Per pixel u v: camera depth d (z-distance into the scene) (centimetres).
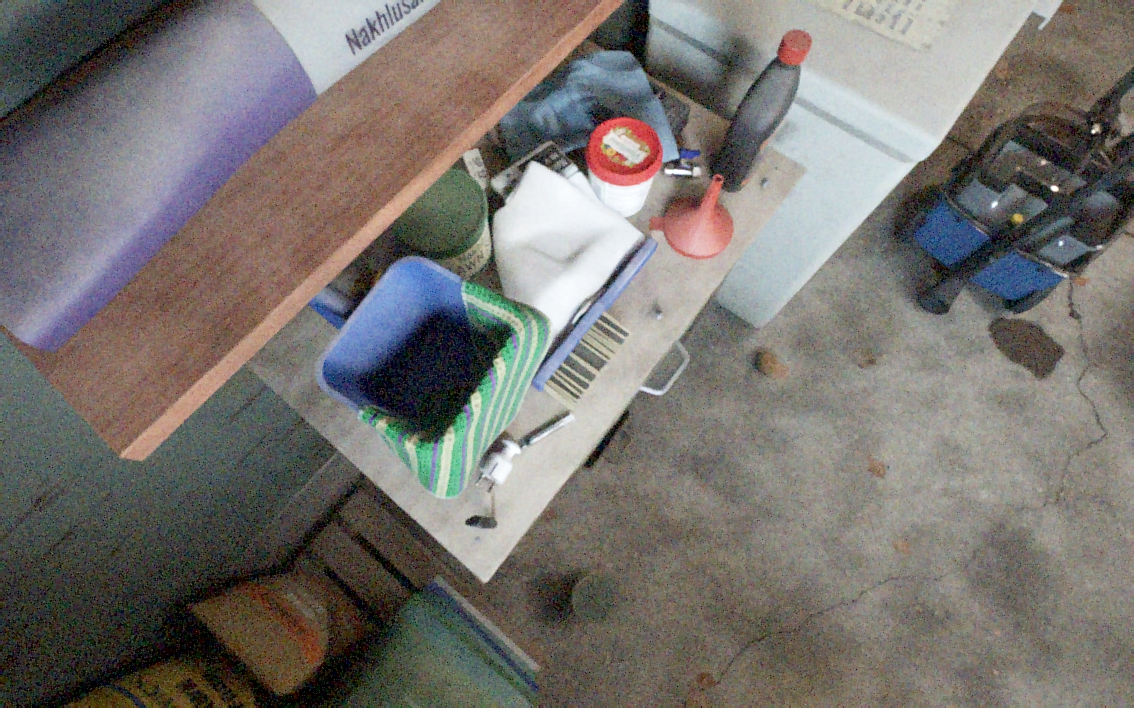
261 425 97.6
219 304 37.1
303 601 119.2
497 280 83.2
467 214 72.8
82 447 69.1
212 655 117.7
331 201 39.9
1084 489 148.6
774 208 87.1
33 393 59.8
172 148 31.7
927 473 150.5
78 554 80.3
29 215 30.5
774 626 137.9
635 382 77.4
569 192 81.8
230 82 32.9
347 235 38.9
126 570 92.7
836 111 91.0
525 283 78.5
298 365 78.8
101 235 30.3
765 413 156.8
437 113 42.6
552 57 45.3
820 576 141.8
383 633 108.3
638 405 158.0
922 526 145.8
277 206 39.8
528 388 77.2
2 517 65.9
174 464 85.3
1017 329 164.6
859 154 94.4
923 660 135.0
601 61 90.6
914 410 156.6
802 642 136.6
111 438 34.0
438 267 59.3
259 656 102.8
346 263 39.9
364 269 84.0
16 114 43.0
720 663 135.2
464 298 59.5
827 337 164.6
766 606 139.5
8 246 30.0
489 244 81.2
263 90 34.3
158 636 114.7
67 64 44.6
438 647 106.0
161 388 35.1
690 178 89.2
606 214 82.9
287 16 34.0
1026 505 147.3
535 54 44.6
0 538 67.2
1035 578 141.1
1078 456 151.7
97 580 87.4
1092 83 197.3
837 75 88.7
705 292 82.1
